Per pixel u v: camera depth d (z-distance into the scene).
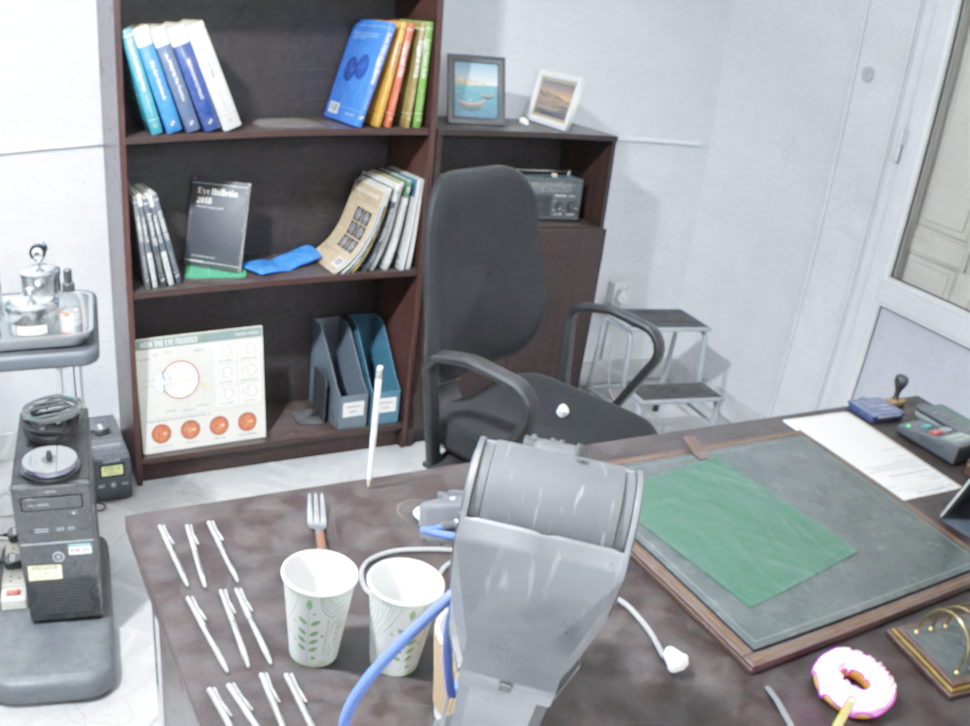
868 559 1.044
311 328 2.869
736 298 2.956
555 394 2.083
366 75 2.244
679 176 2.945
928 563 1.030
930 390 2.197
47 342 1.543
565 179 2.591
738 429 1.406
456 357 1.737
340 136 2.536
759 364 2.906
